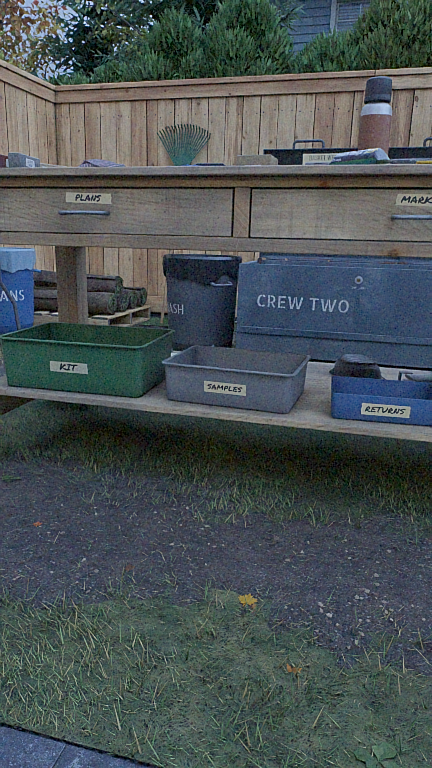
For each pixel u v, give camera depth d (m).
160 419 2.181
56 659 0.943
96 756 0.775
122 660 0.945
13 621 1.033
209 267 3.102
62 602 1.092
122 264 4.938
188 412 1.501
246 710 0.852
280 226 1.318
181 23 5.333
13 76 4.166
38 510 1.446
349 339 2.863
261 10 5.252
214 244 1.371
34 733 0.813
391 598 1.128
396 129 4.108
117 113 4.625
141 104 4.554
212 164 1.724
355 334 2.849
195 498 1.538
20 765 0.759
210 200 1.347
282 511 1.470
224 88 4.339
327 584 1.167
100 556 1.249
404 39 4.666
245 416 1.460
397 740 0.806
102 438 1.965
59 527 1.368
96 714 0.837
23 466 1.719
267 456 1.840
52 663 0.926
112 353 1.559
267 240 1.334
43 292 4.311
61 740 0.803
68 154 4.825
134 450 1.861
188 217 1.372
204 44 5.343
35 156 4.554
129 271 4.937
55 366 1.614
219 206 1.345
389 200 1.242
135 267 4.912
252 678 0.913
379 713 0.852
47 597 1.106
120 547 1.287
